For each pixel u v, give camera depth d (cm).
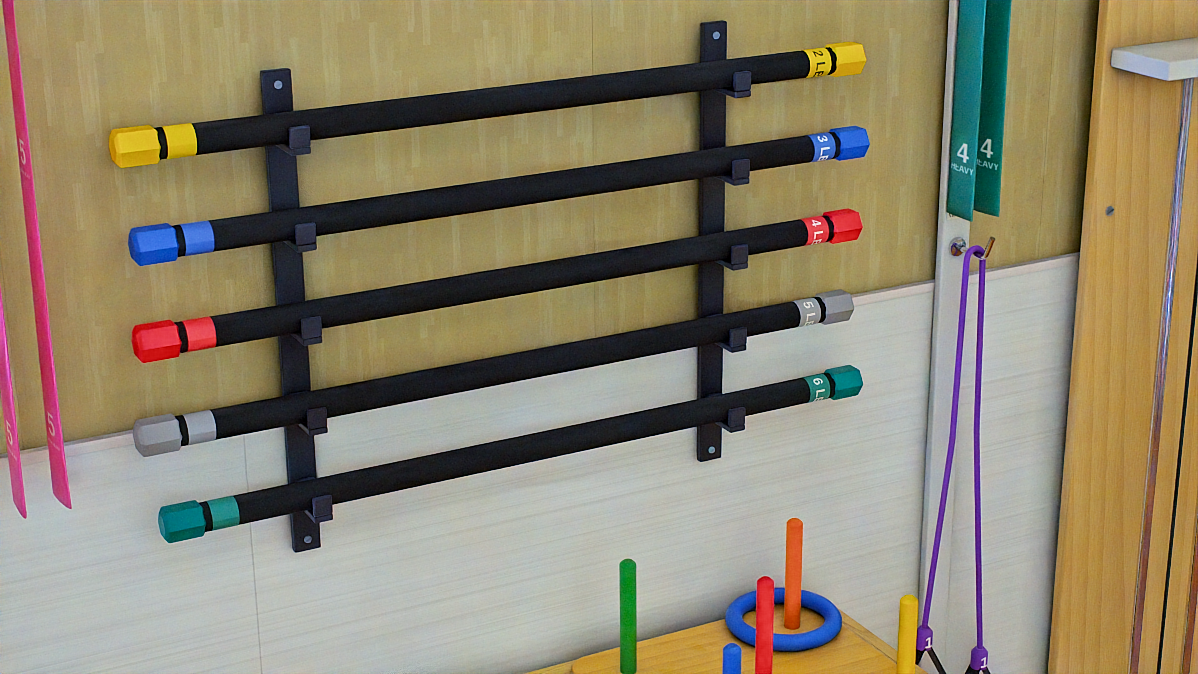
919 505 267.1
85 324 204.5
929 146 250.5
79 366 205.5
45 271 200.8
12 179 196.5
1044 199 262.5
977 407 259.4
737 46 232.4
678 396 242.4
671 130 231.5
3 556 206.9
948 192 250.1
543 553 239.8
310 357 217.9
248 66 204.6
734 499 251.5
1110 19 252.4
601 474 240.4
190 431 205.8
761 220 241.5
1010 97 254.5
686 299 239.7
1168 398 278.4
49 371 195.9
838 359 252.8
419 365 224.8
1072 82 258.7
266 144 200.9
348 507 224.9
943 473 265.1
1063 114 259.6
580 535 241.6
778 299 246.3
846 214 239.0
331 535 225.0
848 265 250.0
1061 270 266.7
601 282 233.1
